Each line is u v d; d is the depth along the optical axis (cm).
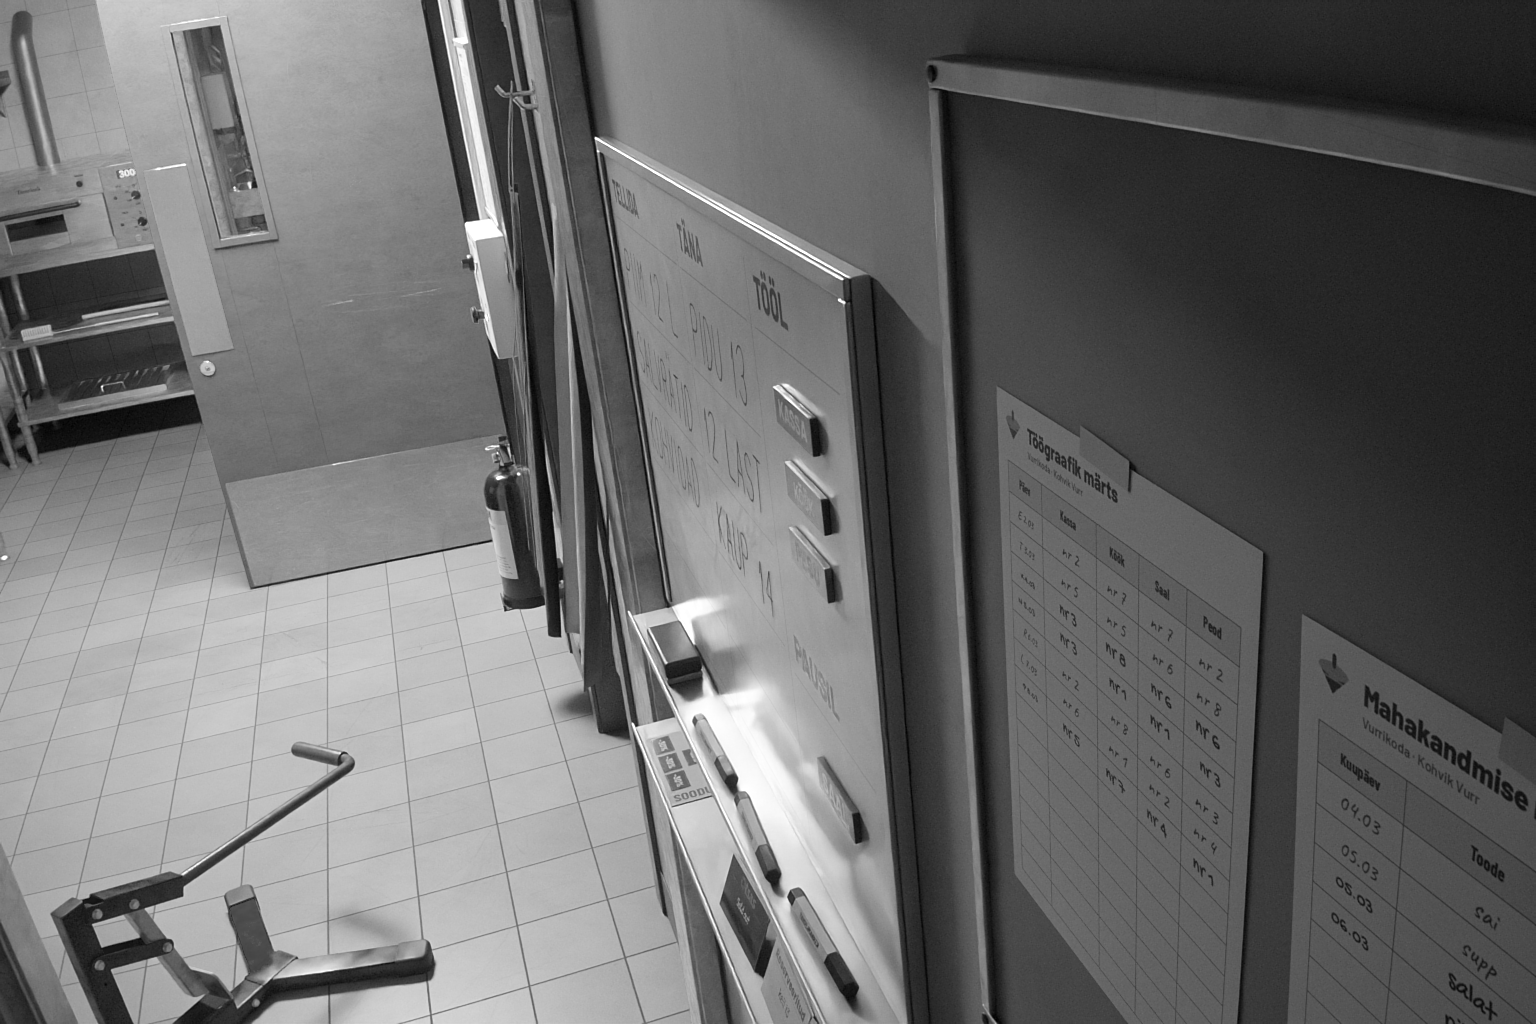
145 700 406.6
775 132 97.0
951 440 71.8
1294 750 48.1
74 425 687.5
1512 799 37.8
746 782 144.4
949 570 81.5
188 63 656.7
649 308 152.1
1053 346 59.3
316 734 378.1
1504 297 34.5
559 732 365.5
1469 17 35.1
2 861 189.8
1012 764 74.4
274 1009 276.9
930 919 101.2
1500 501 36.1
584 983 275.4
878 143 78.1
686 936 220.2
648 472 175.8
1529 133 32.7
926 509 83.1
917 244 75.5
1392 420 39.6
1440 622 39.4
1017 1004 82.3
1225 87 44.6
